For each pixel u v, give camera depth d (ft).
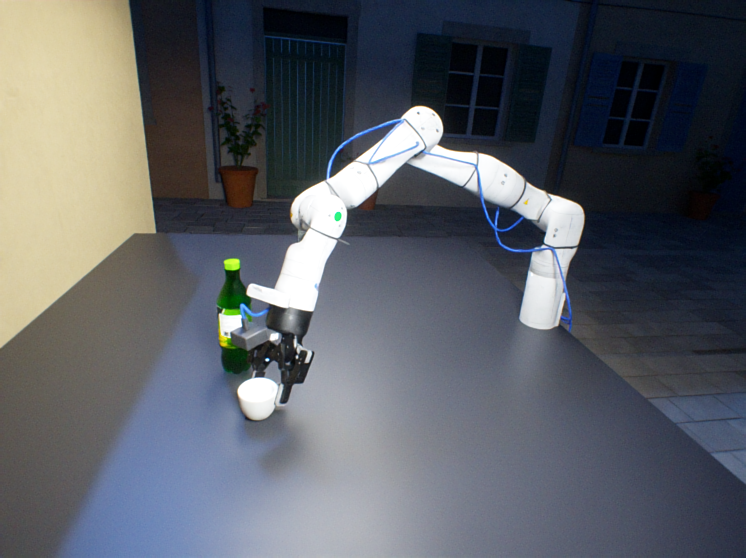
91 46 4.502
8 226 3.205
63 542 1.729
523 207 3.533
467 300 4.199
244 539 1.795
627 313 11.385
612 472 2.283
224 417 2.455
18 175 3.320
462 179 3.240
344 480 2.110
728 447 6.870
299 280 2.438
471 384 2.922
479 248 15.808
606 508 2.068
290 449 2.269
